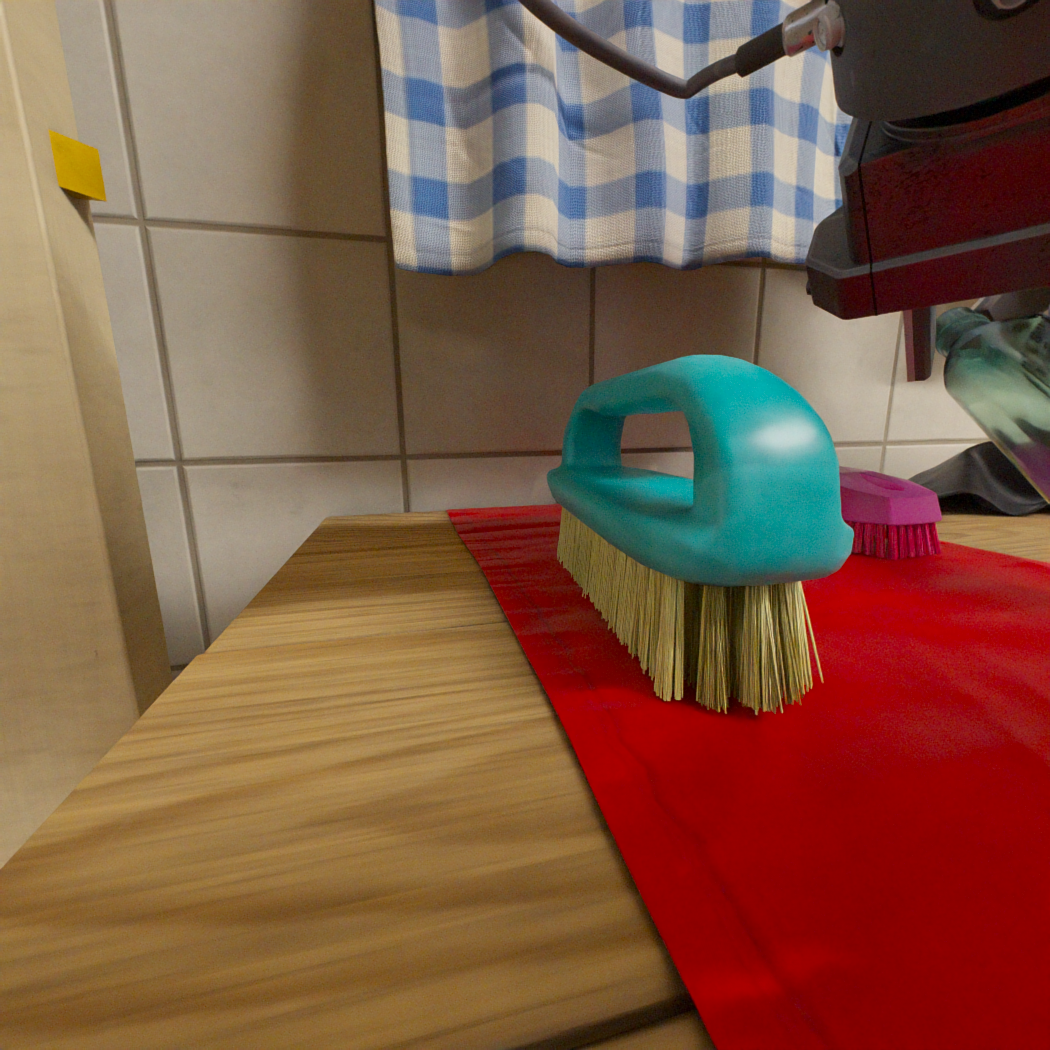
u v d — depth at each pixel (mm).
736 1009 52
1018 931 59
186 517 339
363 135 319
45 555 204
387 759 93
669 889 65
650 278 381
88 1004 54
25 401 193
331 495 358
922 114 135
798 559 94
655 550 102
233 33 294
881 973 55
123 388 316
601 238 264
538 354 373
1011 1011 51
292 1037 51
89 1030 52
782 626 105
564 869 70
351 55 309
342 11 304
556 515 336
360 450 357
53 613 209
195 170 303
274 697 115
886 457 467
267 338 329
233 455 338
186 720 107
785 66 265
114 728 224
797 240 286
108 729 223
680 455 417
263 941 61
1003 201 156
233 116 302
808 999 52
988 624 147
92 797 85
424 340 352
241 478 342
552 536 273
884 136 163
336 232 326
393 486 367
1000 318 238
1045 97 129
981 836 73
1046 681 115
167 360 319
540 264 360
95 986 56
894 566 206
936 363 459
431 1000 54
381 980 56
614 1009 54
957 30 118
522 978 56
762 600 100
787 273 407
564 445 224
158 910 65
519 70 231
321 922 63
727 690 105
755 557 92
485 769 90
